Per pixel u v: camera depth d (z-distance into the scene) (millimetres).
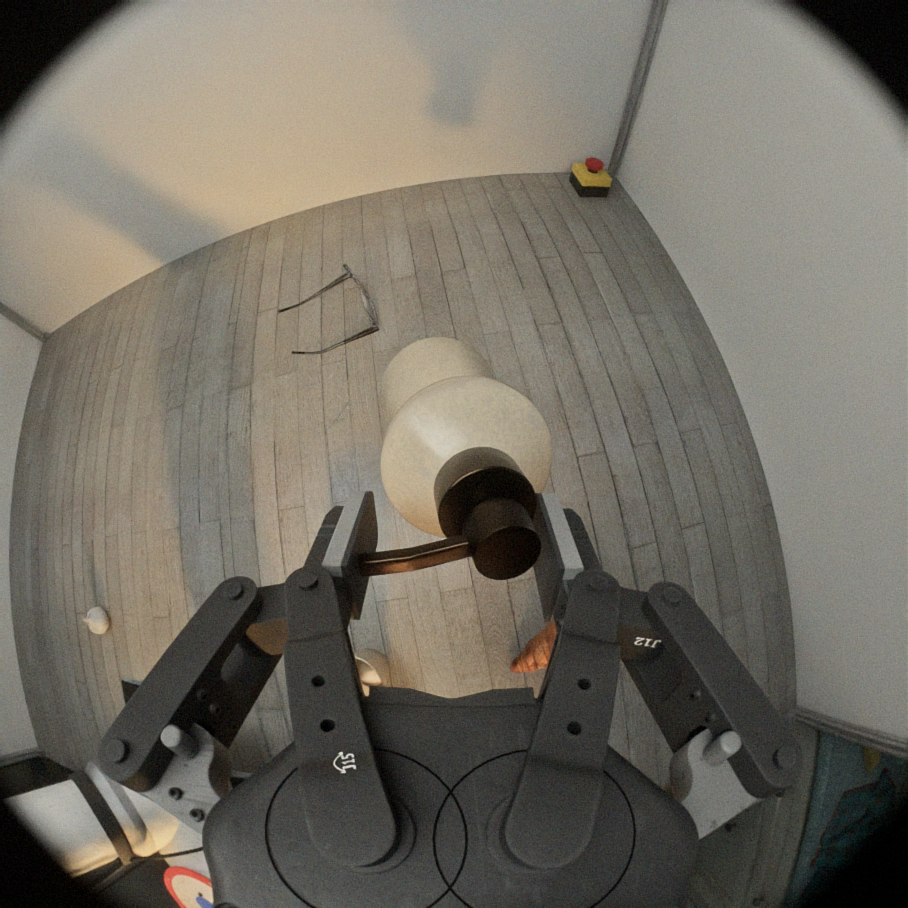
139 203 502
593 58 417
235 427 558
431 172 677
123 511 525
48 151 264
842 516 342
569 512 118
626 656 84
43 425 590
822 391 357
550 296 604
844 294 277
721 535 487
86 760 375
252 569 497
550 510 113
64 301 615
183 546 507
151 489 535
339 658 61
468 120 559
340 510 117
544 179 701
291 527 513
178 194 532
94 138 311
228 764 52
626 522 500
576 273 618
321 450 542
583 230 651
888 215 168
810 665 380
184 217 593
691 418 539
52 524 520
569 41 385
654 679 78
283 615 80
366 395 563
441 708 59
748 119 293
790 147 255
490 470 111
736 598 460
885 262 199
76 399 601
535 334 583
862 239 219
